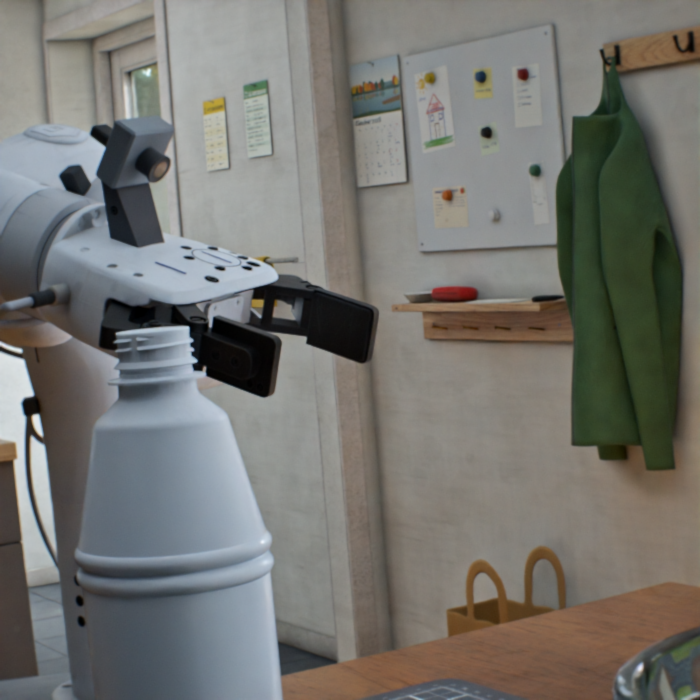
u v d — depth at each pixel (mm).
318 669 876
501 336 4122
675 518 3672
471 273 4226
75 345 1124
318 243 4607
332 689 834
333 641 4989
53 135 1022
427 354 4431
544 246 3967
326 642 5025
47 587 6424
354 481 4642
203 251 916
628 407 3596
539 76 3890
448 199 4240
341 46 4606
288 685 848
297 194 4911
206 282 871
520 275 4057
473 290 4132
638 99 3628
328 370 4634
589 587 3954
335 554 4709
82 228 918
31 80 6417
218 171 5314
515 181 4014
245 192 5177
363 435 4670
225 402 5438
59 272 887
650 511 3741
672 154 3557
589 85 3762
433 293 4220
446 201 4263
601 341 3575
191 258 896
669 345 3583
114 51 6463
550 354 3991
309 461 5017
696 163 3497
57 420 1145
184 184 5526
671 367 3591
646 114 3612
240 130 5164
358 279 4651
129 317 849
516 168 4005
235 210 5244
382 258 4564
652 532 3742
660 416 3568
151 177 892
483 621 3939
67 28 6210
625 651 859
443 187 4267
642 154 3566
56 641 5490
